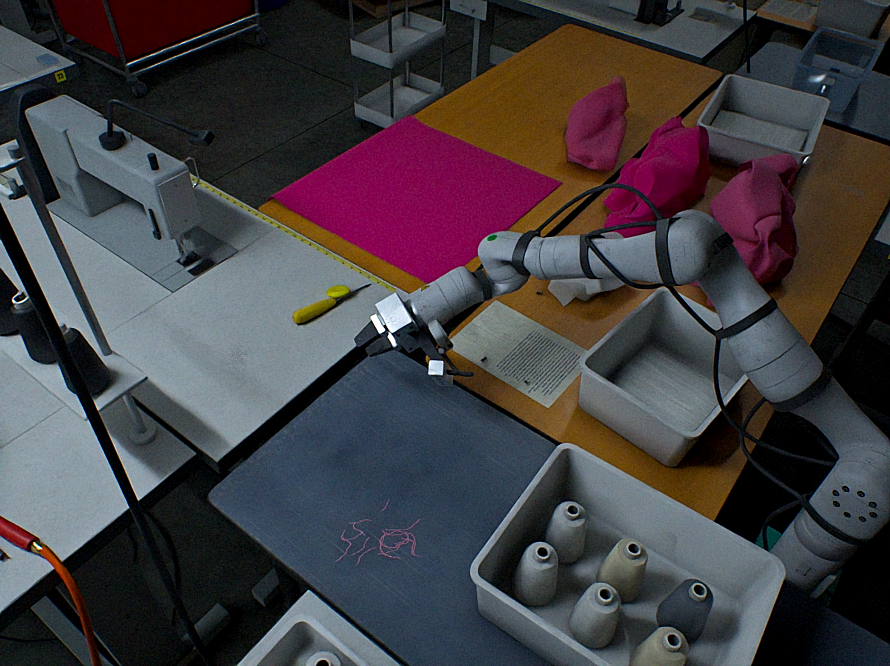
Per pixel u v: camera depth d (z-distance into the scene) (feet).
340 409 4.277
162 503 6.493
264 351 4.493
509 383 4.474
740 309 3.295
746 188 4.929
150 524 6.341
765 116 7.001
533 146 6.486
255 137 10.977
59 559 3.476
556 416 4.306
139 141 4.746
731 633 3.383
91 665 5.335
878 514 3.144
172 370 4.352
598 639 3.248
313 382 4.337
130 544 6.201
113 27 10.739
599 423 4.282
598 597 3.131
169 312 4.703
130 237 5.234
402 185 5.949
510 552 3.545
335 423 4.202
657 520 3.536
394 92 11.654
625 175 5.703
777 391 3.229
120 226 5.320
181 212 4.675
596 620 3.154
